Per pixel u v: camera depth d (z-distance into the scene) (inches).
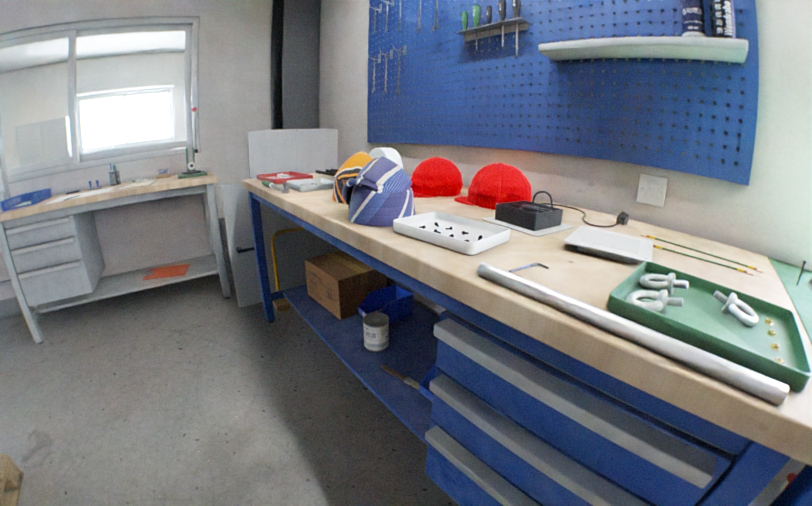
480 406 19.06
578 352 12.55
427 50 53.27
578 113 35.54
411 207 29.25
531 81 39.56
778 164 18.78
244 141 93.80
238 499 30.29
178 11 68.10
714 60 20.96
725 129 22.22
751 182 21.57
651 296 13.47
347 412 47.17
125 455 31.62
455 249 21.53
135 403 41.58
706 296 13.98
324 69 86.90
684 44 20.48
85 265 55.35
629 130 30.96
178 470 32.15
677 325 10.60
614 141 32.74
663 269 16.67
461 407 19.31
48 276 48.87
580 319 13.11
